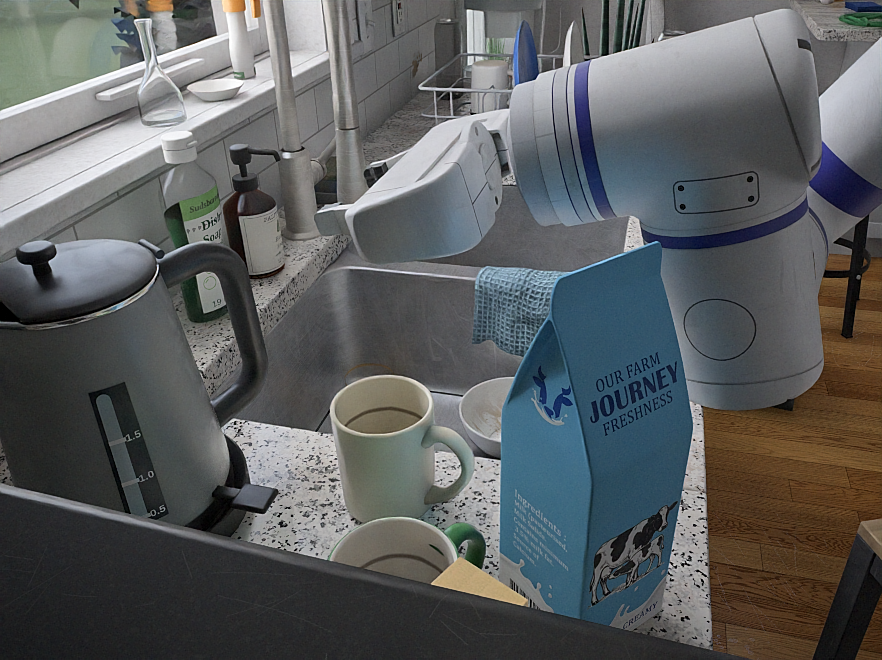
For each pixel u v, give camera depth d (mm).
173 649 116
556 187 454
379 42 1535
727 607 1603
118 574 129
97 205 796
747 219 429
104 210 807
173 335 529
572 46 1384
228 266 582
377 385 607
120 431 502
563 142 441
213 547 134
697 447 663
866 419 2136
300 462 663
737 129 407
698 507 600
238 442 690
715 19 3166
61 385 477
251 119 1081
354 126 834
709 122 410
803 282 454
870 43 2731
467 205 446
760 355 462
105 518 141
